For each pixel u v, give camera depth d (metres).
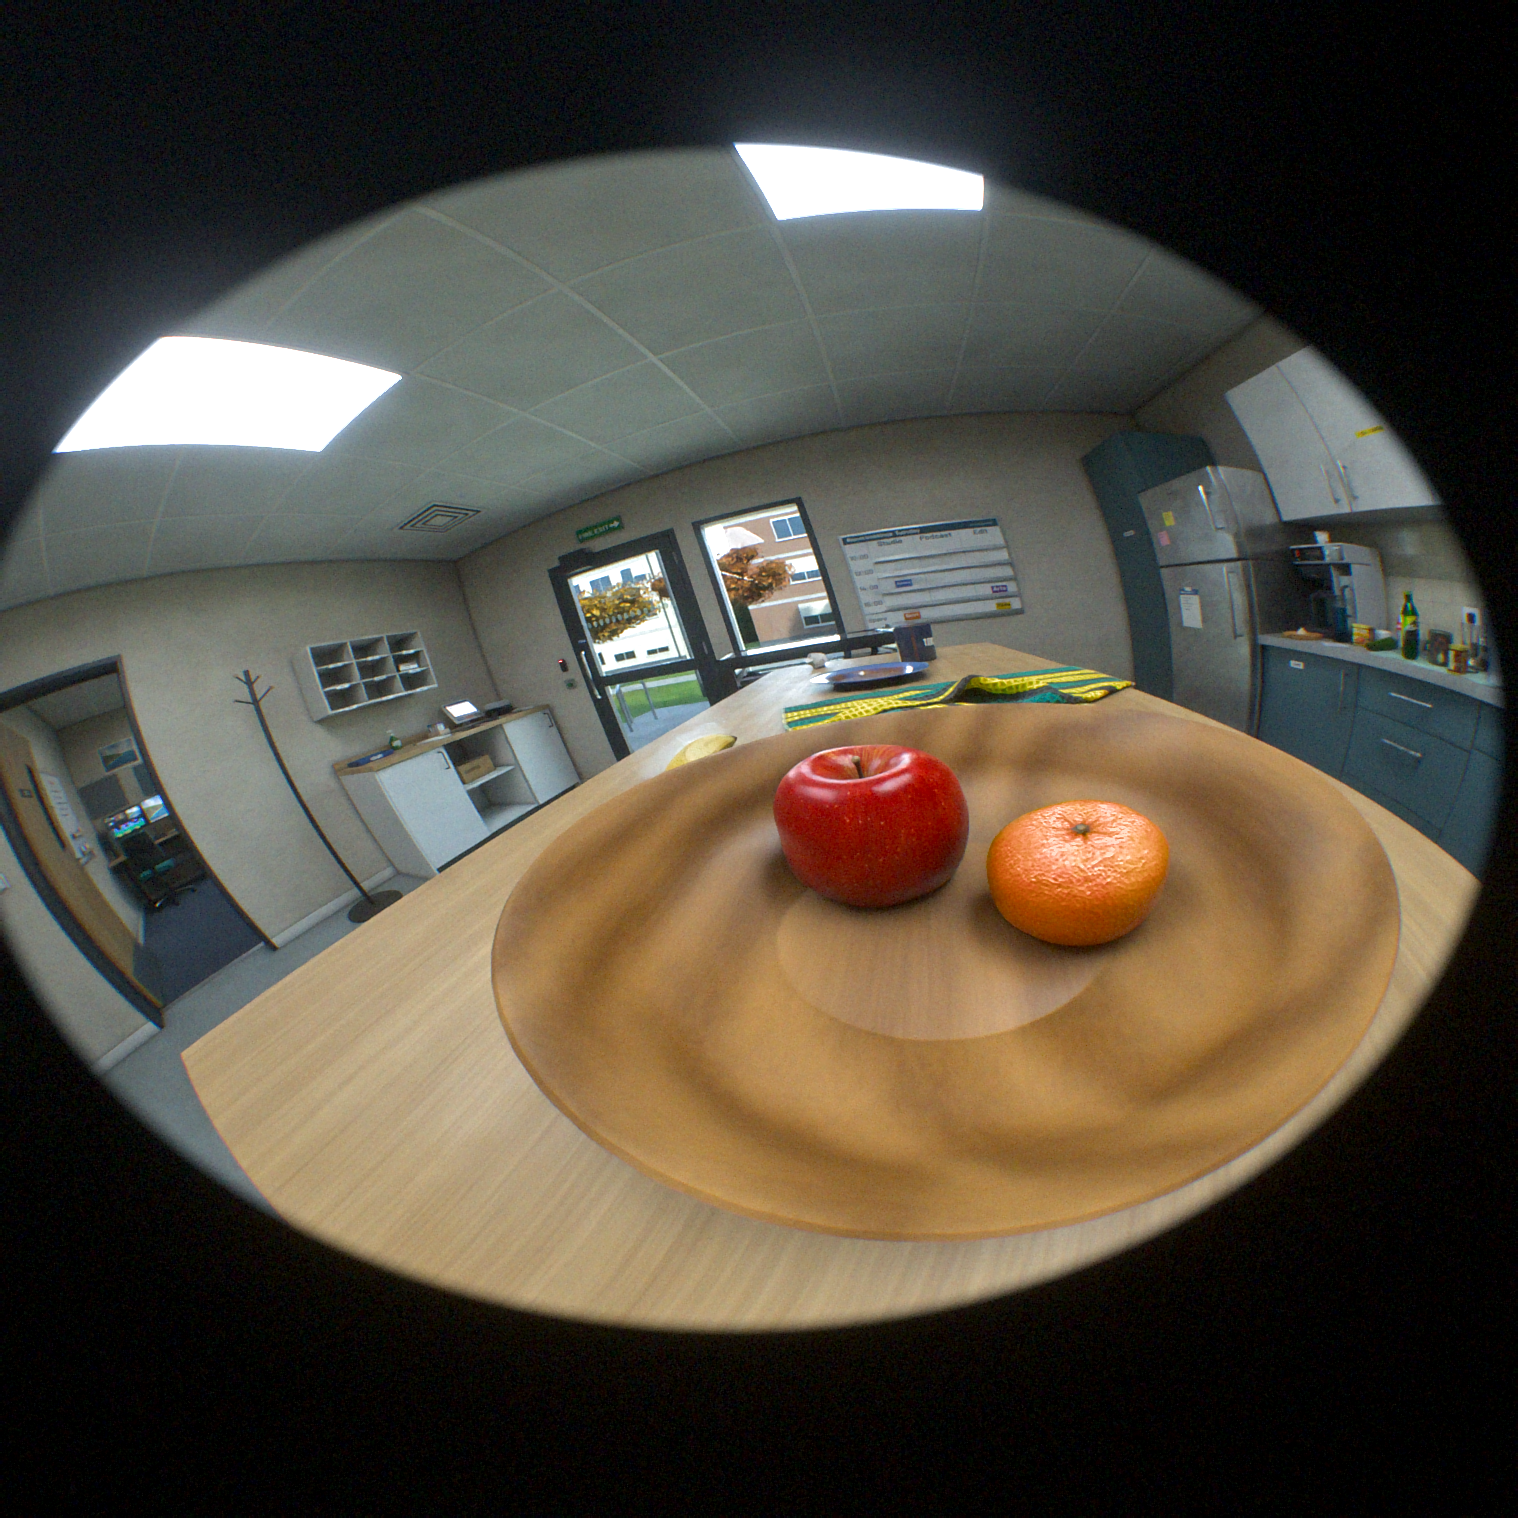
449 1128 0.062
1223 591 0.954
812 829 0.145
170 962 0.964
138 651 0.882
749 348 1.012
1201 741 0.114
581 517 2.591
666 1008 0.103
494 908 0.211
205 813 1.226
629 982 0.110
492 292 0.413
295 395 0.491
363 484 1.302
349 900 1.887
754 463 2.162
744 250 0.395
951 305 0.629
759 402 1.520
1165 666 1.637
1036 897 0.099
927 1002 0.100
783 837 0.162
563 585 2.849
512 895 0.108
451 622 2.999
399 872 2.266
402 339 0.486
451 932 0.187
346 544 1.863
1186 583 1.173
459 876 0.258
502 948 0.083
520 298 0.481
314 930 1.561
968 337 0.844
